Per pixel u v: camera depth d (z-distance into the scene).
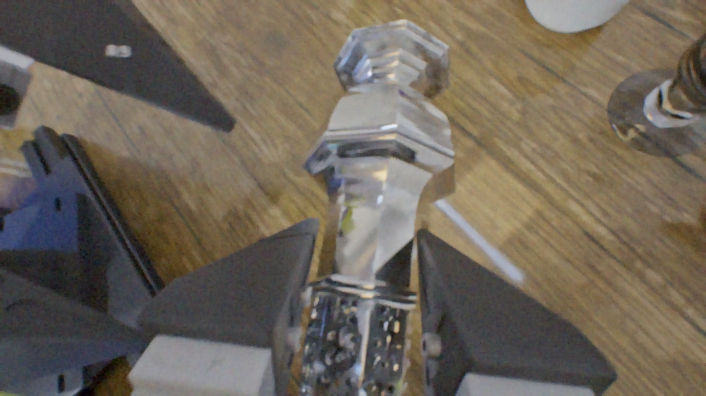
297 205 0.295
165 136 0.349
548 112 0.255
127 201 0.346
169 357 0.054
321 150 0.114
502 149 0.259
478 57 0.278
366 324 0.090
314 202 0.292
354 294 0.093
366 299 0.093
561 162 0.247
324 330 0.094
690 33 0.240
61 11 0.056
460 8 0.290
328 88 0.309
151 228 0.332
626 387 0.212
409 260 0.104
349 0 0.322
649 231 0.224
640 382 0.210
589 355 0.055
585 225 0.235
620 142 0.239
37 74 0.425
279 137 0.313
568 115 0.251
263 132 0.319
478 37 0.281
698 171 0.223
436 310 0.077
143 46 0.064
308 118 0.309
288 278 0.072
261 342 0.056
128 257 0.278
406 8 0.304
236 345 0.057
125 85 0.065
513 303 0.070
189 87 0.071
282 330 0.065
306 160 0.128
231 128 0.079
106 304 0.273
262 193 0.307
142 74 0.066
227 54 0.348
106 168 0.363
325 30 0.322
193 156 0.335
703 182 0.221
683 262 0.216
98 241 0.288
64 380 0.266
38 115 0.410
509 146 0.258
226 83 0.341
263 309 0.061
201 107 0.074
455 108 0.275
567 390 0.054
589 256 0.231
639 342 0.214
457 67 0.281
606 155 0.240
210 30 0.361
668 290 0.215
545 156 0.250
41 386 0.264
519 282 0.239
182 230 0.322
